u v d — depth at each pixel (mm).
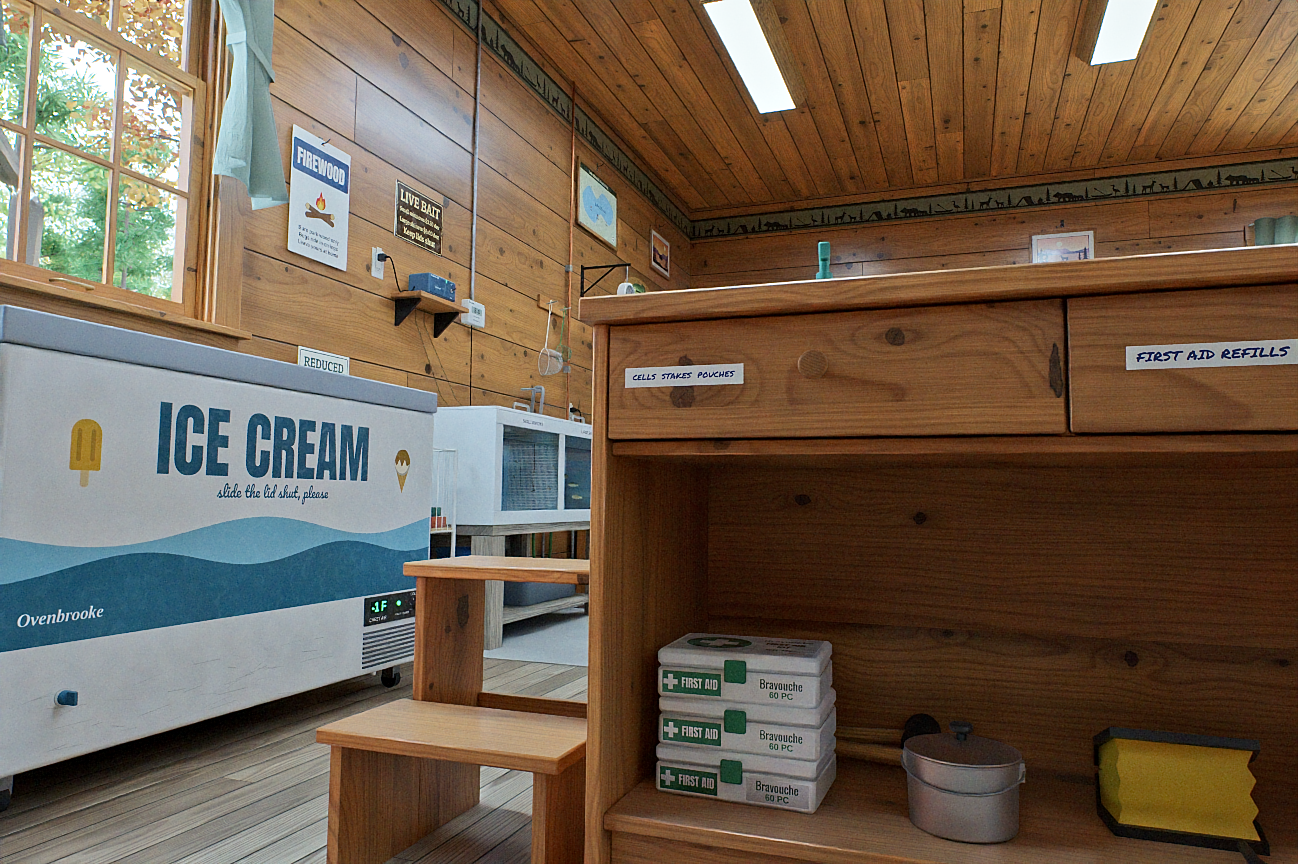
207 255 2691
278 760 1791
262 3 2738
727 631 1467
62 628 1522
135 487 1660
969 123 5700
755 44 4537
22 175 2206
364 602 2284
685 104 5476
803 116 5626
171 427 1737
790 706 1075
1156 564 1255
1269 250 822
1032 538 1314
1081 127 5740
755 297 994
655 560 1238
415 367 3686
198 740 1929
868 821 1030
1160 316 873
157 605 1701
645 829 1028
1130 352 880
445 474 3196
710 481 1497
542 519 3468
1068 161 6313
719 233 7351
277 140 2737
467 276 4084
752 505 1468
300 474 2072
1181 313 867
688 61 4938
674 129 5848
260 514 1952
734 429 1018
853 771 1220
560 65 5001
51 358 1510
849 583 1403
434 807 1423
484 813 1506
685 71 5054
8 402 1442
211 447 1828
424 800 1397
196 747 1876
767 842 977
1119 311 886
